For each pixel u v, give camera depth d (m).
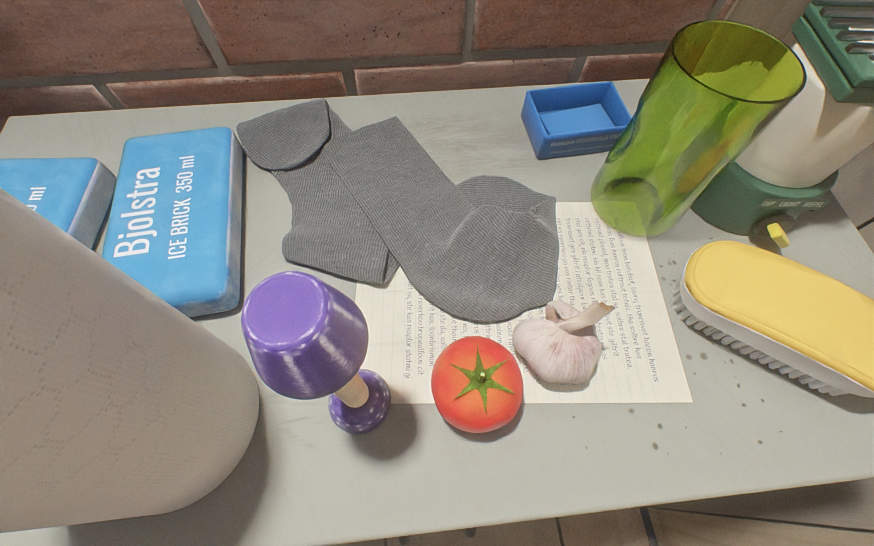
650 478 0.266
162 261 0.294
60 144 0.387
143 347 0.167
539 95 0.393
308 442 0.273
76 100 0.416
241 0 0.349
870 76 0.232
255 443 0.272
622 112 0.382
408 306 0.317
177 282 0.287
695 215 0.361
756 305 0.270
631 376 0.295
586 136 0.368
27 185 0.323
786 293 0.272
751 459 0.272
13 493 0.132
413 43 0.398
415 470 0.266
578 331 0.271
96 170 0.338
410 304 0.318
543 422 0.281
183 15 0.356
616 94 0.388
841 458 0.273
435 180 0.369
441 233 0.341
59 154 0.382
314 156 0.380
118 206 0.316
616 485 0.264
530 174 0.379
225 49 0.384
